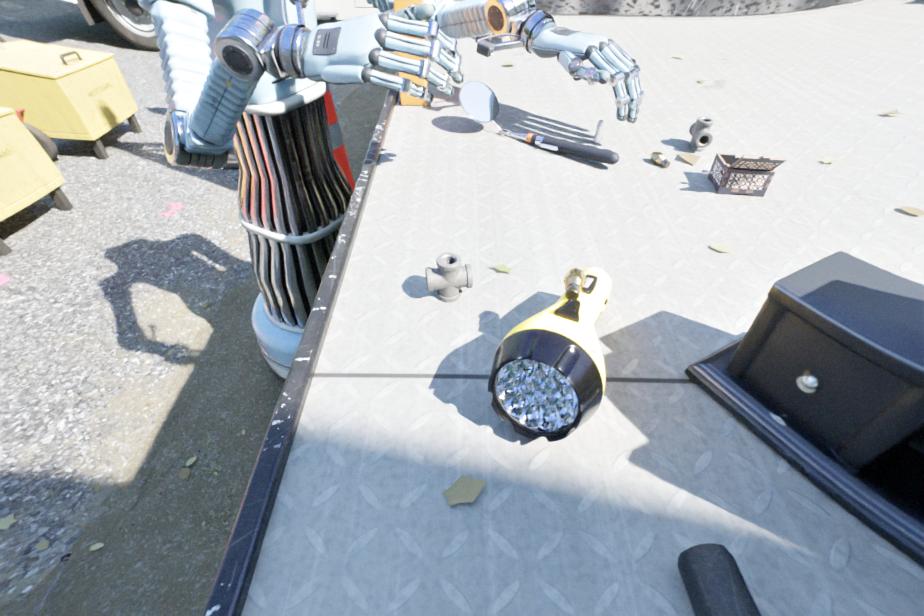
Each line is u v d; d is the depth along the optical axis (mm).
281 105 1093
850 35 1291
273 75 637
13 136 2224
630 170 736
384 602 300
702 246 588
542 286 529
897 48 1167
